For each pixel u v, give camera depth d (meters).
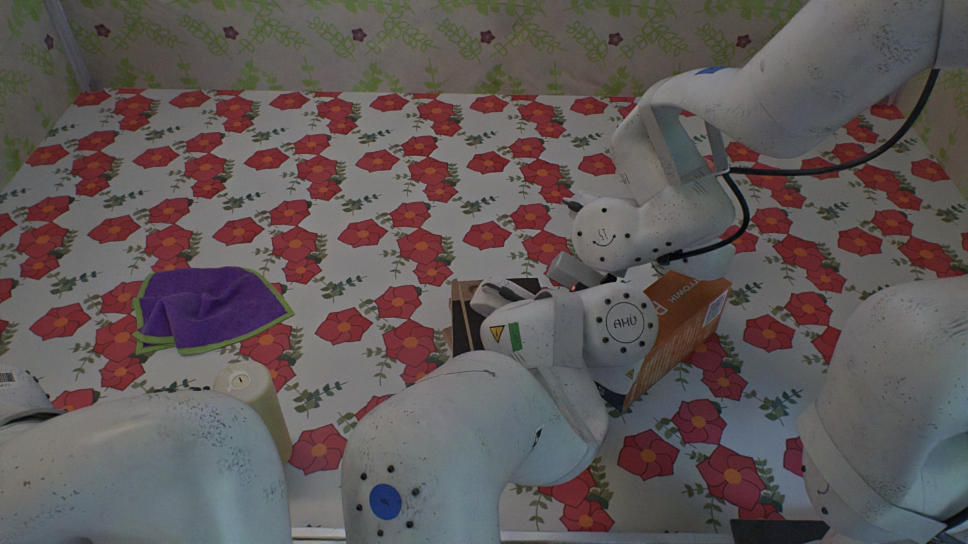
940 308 0.420
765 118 0.543
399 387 0.939
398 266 1.102
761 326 1.023
